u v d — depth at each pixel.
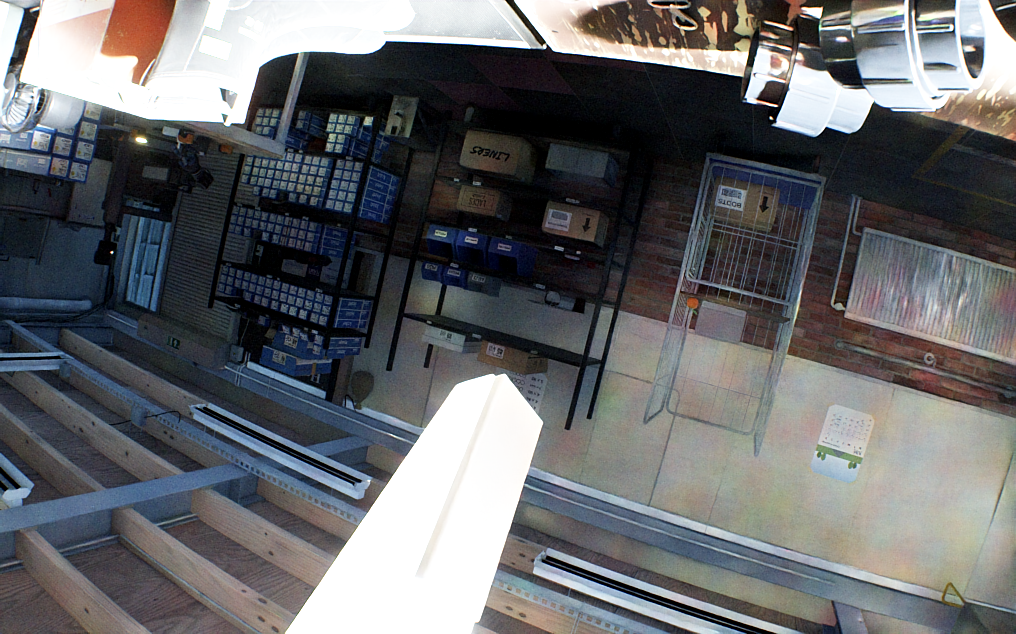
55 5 0.788
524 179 4.187
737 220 3.727
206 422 4.218
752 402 4.165
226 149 2.588
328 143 4.489
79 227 4.800
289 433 5.541
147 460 3.672
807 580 3.913
